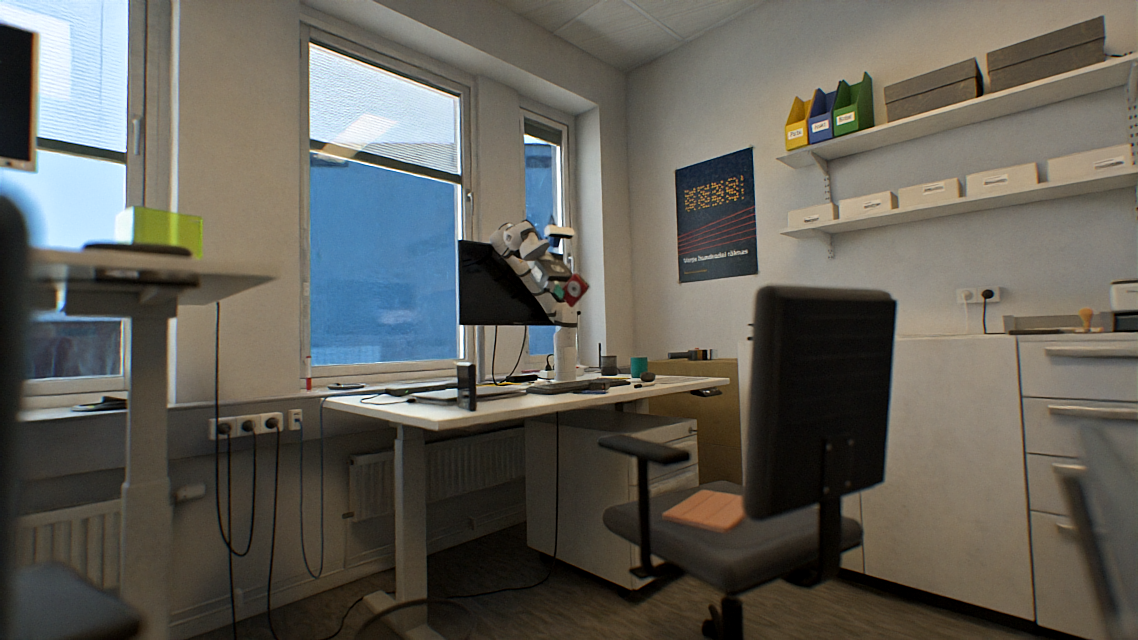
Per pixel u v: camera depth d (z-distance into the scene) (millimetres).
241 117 1799
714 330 2891
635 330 3299
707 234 2929
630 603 1754
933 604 1690
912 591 1733
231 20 1792
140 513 1136
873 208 2144
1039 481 1471
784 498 962
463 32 2485
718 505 1306
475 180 2755
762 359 941
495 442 2379
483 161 2762
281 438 1729
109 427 1427
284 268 1871
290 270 1885
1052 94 1819
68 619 445
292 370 1873
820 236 2343
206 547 1665
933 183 1996
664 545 1139
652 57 3191
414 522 1591
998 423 1538
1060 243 1879
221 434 1571
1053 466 1426
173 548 1605
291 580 1835
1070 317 1812
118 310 1114
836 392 1024
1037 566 1471
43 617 450
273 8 1890
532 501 2101
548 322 2186
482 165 2756
